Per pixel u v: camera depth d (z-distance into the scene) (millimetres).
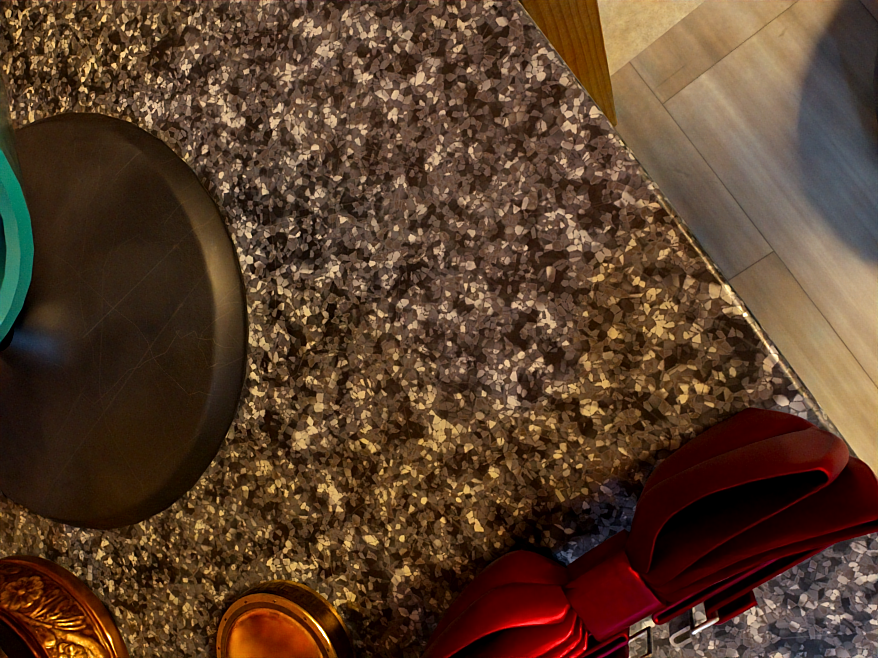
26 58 231
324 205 193
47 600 225
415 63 180
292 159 196
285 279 199
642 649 168
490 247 176
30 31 230
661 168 1001
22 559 241
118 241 201
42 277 206
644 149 1008
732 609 131
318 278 195
